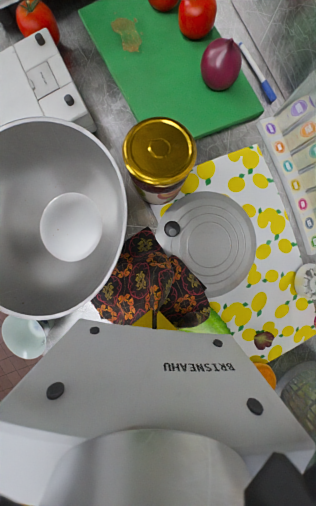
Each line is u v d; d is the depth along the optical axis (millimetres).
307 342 292
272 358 291
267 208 269
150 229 263
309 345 293
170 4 209
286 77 231
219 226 262
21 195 225
